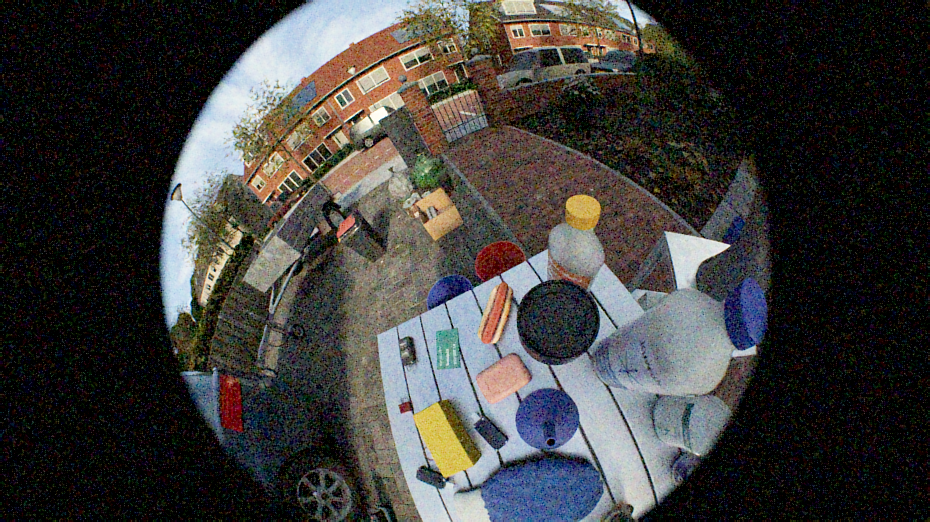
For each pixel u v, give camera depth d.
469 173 2.175
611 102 2.414
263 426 0.401
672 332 0.131
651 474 0.086
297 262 1.736
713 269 0.242
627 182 1.272
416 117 2.408
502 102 2.586
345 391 1.106
